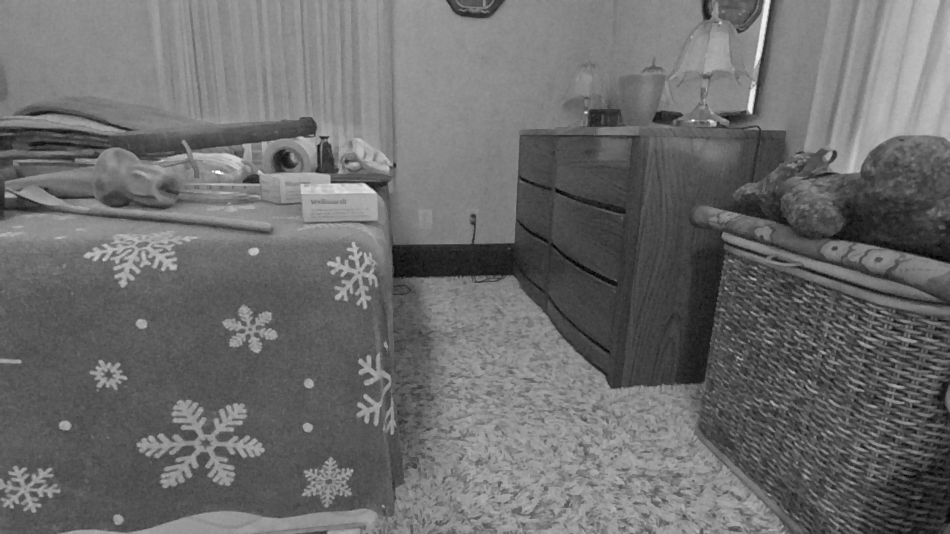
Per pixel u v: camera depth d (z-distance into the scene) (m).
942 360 0.773
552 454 1.226
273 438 0.636
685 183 1.396
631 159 1.385
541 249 2.149
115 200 0.813
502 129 2.567
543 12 2.452
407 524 0.993
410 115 2.474
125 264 0.572
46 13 2.120
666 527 1.004
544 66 2.520
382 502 0.654
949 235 0.815
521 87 2.528
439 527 0.990
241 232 0.654
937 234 0.829
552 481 1.135
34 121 1.499
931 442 0.815
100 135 1.525
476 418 1.373
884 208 0.822
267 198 0.937
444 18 2.384
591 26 2.507
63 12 2.129
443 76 2.452
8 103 2.181
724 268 1.189
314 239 0.632
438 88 2.462
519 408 1.423
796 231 0.958
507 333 1.971
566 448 1.250
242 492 0.650
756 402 1.085
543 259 2.134
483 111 2.527
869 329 0.825
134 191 0.789
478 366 1.682
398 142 2.498
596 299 1.596
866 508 0.864
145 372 0.581
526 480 1.127
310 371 0.621
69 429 0.590
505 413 1.414
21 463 0.578
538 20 2.458
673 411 1.429
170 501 0.625
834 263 0.874
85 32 2.160
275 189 0.905
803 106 1.377
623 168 1.421
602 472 1.165
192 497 0.638
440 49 2.417
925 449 0.817
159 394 0.587
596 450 1.243
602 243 1.545
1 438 0.568
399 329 2.003
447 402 1.448
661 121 2.093
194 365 0.597
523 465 1.182
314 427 0.629
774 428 1.047
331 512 0.714
